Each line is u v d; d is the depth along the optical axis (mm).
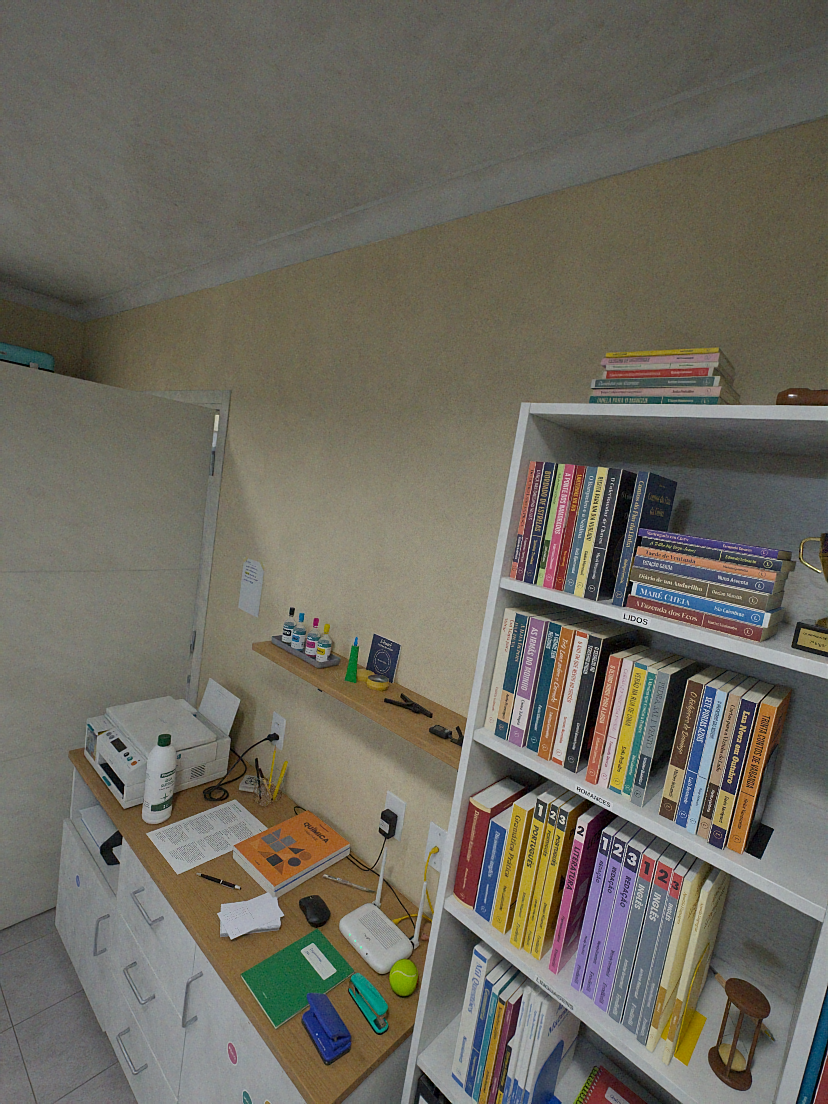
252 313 2122
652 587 802
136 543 2138
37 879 2100
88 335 3418
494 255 1362
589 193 1196
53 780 2075
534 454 956
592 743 855
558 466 906
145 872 1501
